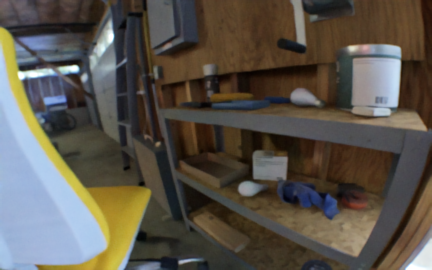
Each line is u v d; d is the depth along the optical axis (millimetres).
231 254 716
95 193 565
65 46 4478
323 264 525
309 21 513
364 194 529
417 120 257
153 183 1171
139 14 1287
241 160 902
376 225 269
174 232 988
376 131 245
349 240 362
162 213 1170
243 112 451
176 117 685
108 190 588
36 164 199
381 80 322
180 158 1677
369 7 374
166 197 1024
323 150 641
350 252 328
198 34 908
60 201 219
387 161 550
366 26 403
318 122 313
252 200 578
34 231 203
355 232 383
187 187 1503
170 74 1230
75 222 232
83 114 6173
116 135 3085
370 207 462
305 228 429
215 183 675
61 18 2772
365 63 327
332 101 612
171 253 832
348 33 446
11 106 173
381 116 307
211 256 808
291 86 747
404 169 223
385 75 316
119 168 1977
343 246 349
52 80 5875
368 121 270
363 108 291
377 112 281
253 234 809
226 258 790
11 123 171
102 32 2234
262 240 766
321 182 642
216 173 786
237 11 691
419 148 201
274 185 657
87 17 3016
